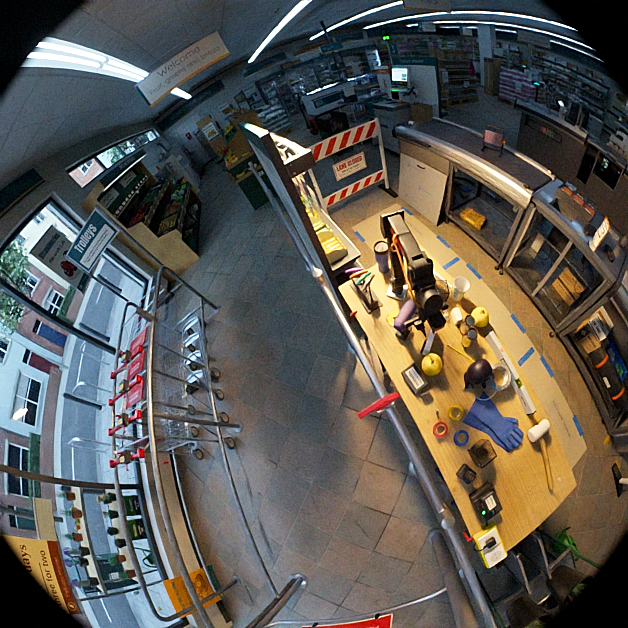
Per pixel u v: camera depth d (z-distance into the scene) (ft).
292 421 5.505
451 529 1.289
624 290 1.149
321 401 5.504
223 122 21.273
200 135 21.098
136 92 6.176
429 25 8.299
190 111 18.099
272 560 3.648
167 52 4.355
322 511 4.115
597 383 2.191
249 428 5.800
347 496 4.141
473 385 2.317
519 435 1.776
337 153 11.123
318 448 4.948
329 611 2.429
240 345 7.293
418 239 6.676
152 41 2.735
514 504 1.370
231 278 9.166
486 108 10.281
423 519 3.260
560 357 3.356
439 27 13.049
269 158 2.447
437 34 14.344
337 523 3.854
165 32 2.695
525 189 2.906
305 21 8.821
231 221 11.814
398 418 2.095
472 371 2.231
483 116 9.640
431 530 3.040
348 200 8.861
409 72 5.648
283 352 6.576
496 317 4.659
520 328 4.229
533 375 3.605
